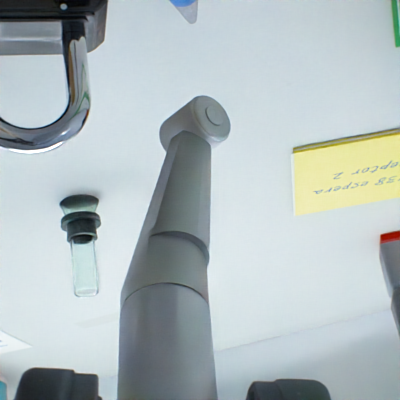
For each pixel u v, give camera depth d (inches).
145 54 11.38
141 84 12.05
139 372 4.50
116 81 11.89
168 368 4.47
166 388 4.36
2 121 7.11
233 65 11.95
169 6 10.50
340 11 11.13
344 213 17.89
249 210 16.96
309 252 19.88
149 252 5.23
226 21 10.96
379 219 18.53
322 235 18.94
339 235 19.10
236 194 16.13
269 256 19.72
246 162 14.91
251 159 14.83
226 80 12.29
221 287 21.36
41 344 23.75
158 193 5.71
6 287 19.01
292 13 11.01
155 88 12.21
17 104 12.06
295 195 16.31
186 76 12.04
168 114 12.95
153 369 4.48
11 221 15.75
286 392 4.26
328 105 13.44
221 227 17.59
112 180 14.78
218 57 11.71
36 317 21.39
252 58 11.86
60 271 18.58
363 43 11.92
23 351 24.14
